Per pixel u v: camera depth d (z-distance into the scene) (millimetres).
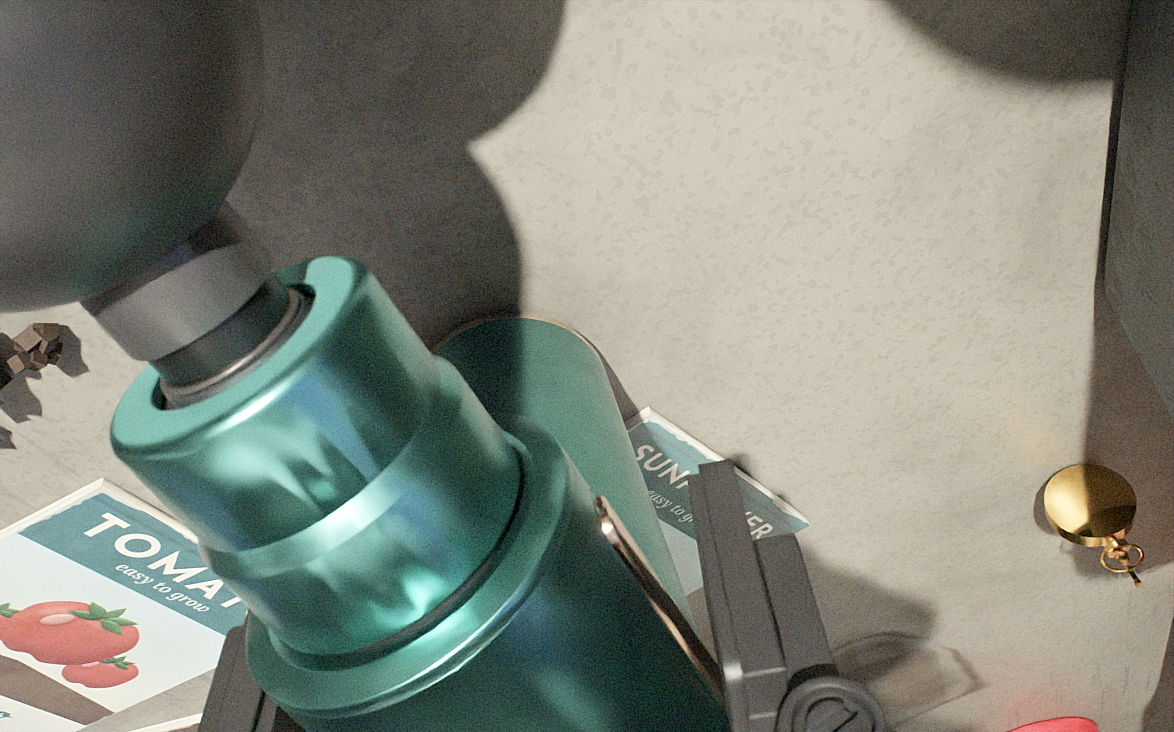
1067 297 262
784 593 139
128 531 253
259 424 98
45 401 221
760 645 123
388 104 185
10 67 73
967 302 256
